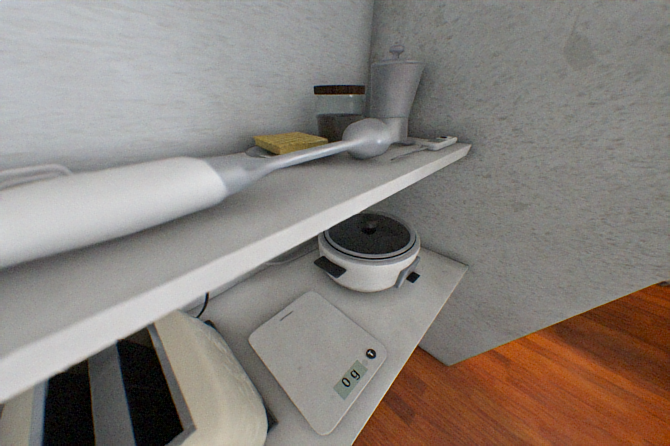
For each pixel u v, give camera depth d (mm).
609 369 987
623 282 370
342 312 449
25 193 100
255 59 293
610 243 351
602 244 358
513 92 323
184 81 254
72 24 184
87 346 94
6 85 178
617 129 279
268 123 356
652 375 965
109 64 209
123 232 126
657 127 258
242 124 328
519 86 315
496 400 889
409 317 438
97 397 204
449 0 311
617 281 374
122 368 228
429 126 431
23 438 180
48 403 203
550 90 297
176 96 257
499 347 1076
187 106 269
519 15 277
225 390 224
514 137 353
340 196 195
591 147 303
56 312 91
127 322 101
